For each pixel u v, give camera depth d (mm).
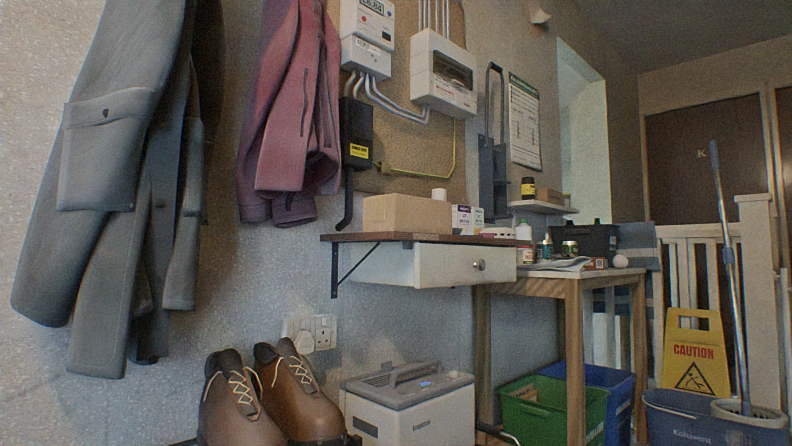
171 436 780
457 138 1479
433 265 948
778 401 1419
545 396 1627
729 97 2957
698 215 3082
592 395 1503
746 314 1507
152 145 565
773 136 2748
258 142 878
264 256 943
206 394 672
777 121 2748
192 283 590
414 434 889
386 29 1145
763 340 1465
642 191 3301
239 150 835
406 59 1309
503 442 1387
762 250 1487
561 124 2996
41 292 529
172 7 554
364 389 943
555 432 1310
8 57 642
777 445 1221
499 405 1603
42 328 654
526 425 1382
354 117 1036
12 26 647
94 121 552
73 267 524
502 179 1628
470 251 1056
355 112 1039
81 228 522
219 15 773
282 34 811
